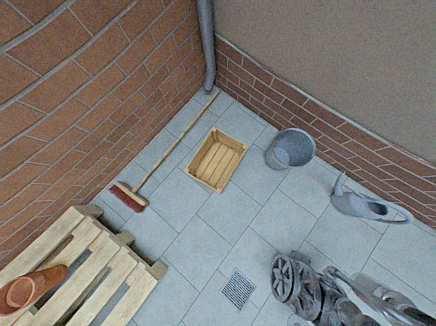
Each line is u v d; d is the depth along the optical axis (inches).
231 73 37.63
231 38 30.51
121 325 29.97
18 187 25.72
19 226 30.43
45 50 18.80
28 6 16.73
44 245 32.97
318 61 23.68
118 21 21.94
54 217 34.81
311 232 37.86
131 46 24.76
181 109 45.14
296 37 23.16
